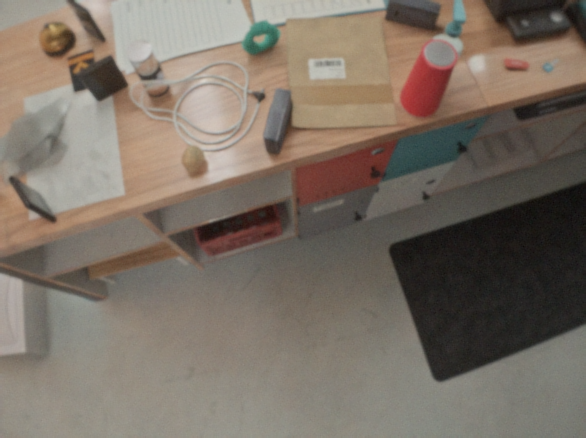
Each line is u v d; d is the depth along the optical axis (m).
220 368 1.704
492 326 1.718
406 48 0.990
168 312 1.766
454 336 1.711
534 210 1.846
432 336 1.713
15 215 0.896
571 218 1.832
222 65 0.984
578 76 0.968
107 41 1.011
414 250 1.808
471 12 1.018
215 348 1.725
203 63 0.986
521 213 1.843
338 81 0.963
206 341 1.733
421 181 1.489
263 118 0.945
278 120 0.873
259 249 1.830
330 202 1.407
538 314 1.725
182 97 0.957
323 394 1.672
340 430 1.635
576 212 1.840
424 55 0.795
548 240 1.809
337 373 1.693
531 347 1.699
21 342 1.574
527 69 0.973
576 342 1.700
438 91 0.853
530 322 1.717
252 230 1.552
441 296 1.754
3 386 1.686
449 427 1.627
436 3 0.949
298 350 1.719
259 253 1.826
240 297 1.778
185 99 0.962
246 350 1.722
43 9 2.208
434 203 1.871
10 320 1.597
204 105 0.957
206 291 1.787
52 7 2.209
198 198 1.301
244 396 1.675
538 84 0.962
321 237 1.840
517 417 1.629
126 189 0.907
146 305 1.774
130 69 0.983
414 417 1.642
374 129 0.934
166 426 1.646
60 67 0.995
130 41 1.003
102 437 1.634
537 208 1.848
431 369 1.686
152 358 1.717
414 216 1.857
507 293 1.751
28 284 1.681
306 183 1.186
